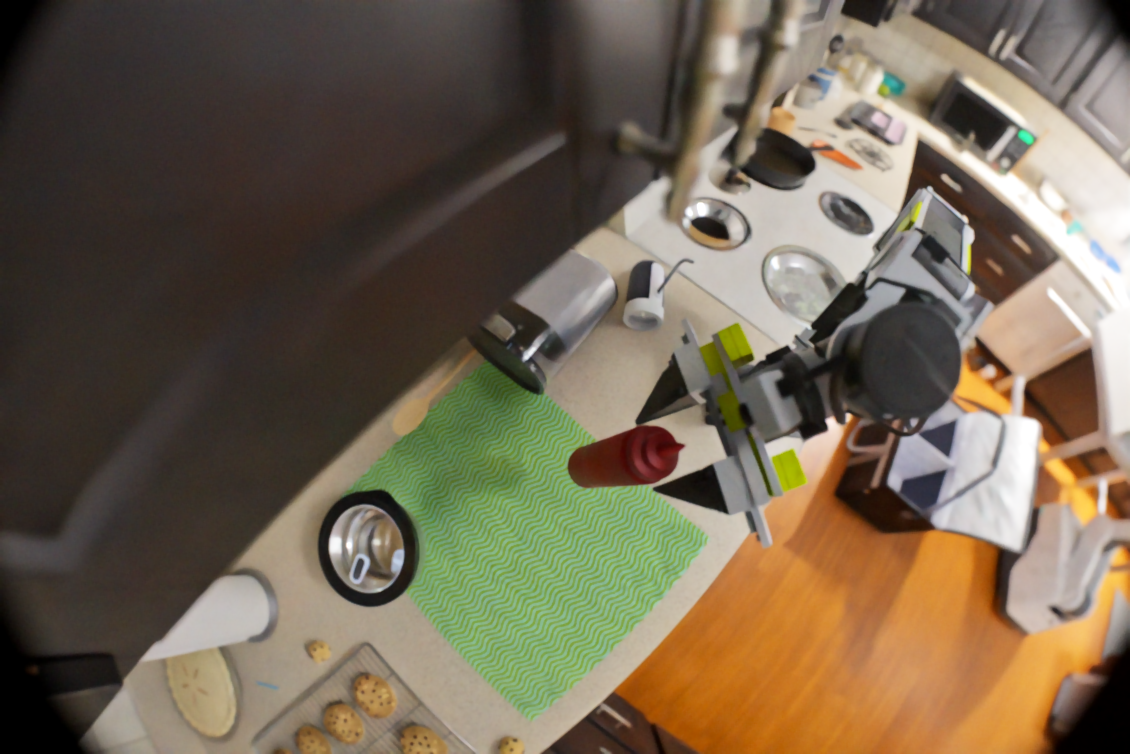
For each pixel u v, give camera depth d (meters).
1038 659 0.609
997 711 0.563
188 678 0.302
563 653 0.426
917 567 1.065
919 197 0.274
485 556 0.500
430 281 0.098
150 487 0.053
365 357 0.095
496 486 0.552
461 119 0.079
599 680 0.404
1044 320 1.041
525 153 0.095
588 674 0.409
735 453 0.250
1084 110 0.511
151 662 0.312
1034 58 0.589
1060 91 0.567
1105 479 0.783
